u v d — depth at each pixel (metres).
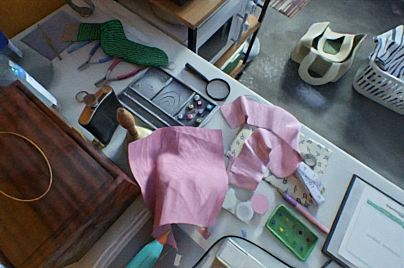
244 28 0.918
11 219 0.267
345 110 1.432
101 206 0.295
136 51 0.565
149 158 0.460
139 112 0.504
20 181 0.285
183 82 0.536
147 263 0.299
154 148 0.466
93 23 0.591
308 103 1.433
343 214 0.445
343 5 1.835
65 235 0.267
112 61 0.560
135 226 0.412
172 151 0.470
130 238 0.408
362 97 1.482
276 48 1.599
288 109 1.405
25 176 0.287
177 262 0.397
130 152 0.397
